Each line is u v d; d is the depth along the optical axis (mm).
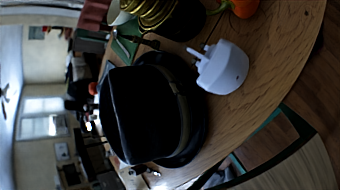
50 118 2482
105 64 501
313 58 396
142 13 153
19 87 2036
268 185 155
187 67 229
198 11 172
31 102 2338
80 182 1667
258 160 679
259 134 694
